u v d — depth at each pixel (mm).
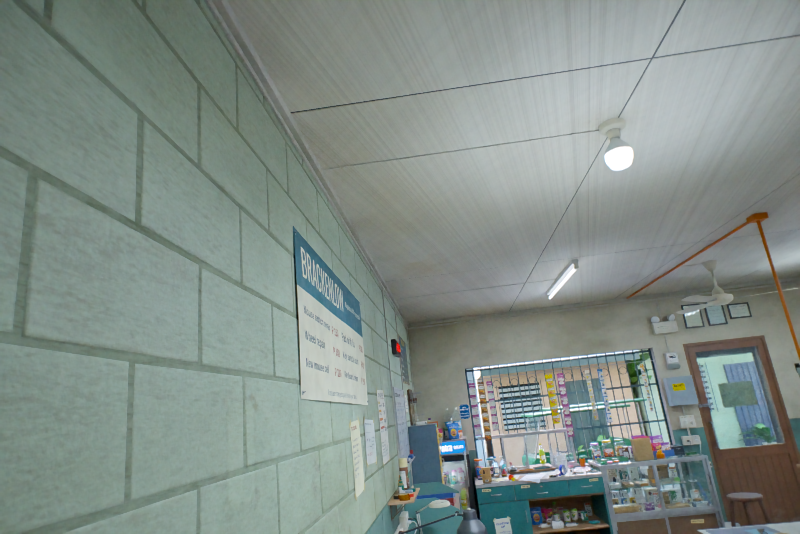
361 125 1868
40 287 588
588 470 5053
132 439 721
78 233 662
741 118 2125
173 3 1022
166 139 924
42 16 652
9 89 583
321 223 2112
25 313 564
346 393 2144
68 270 635
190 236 962
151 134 871
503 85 1725
